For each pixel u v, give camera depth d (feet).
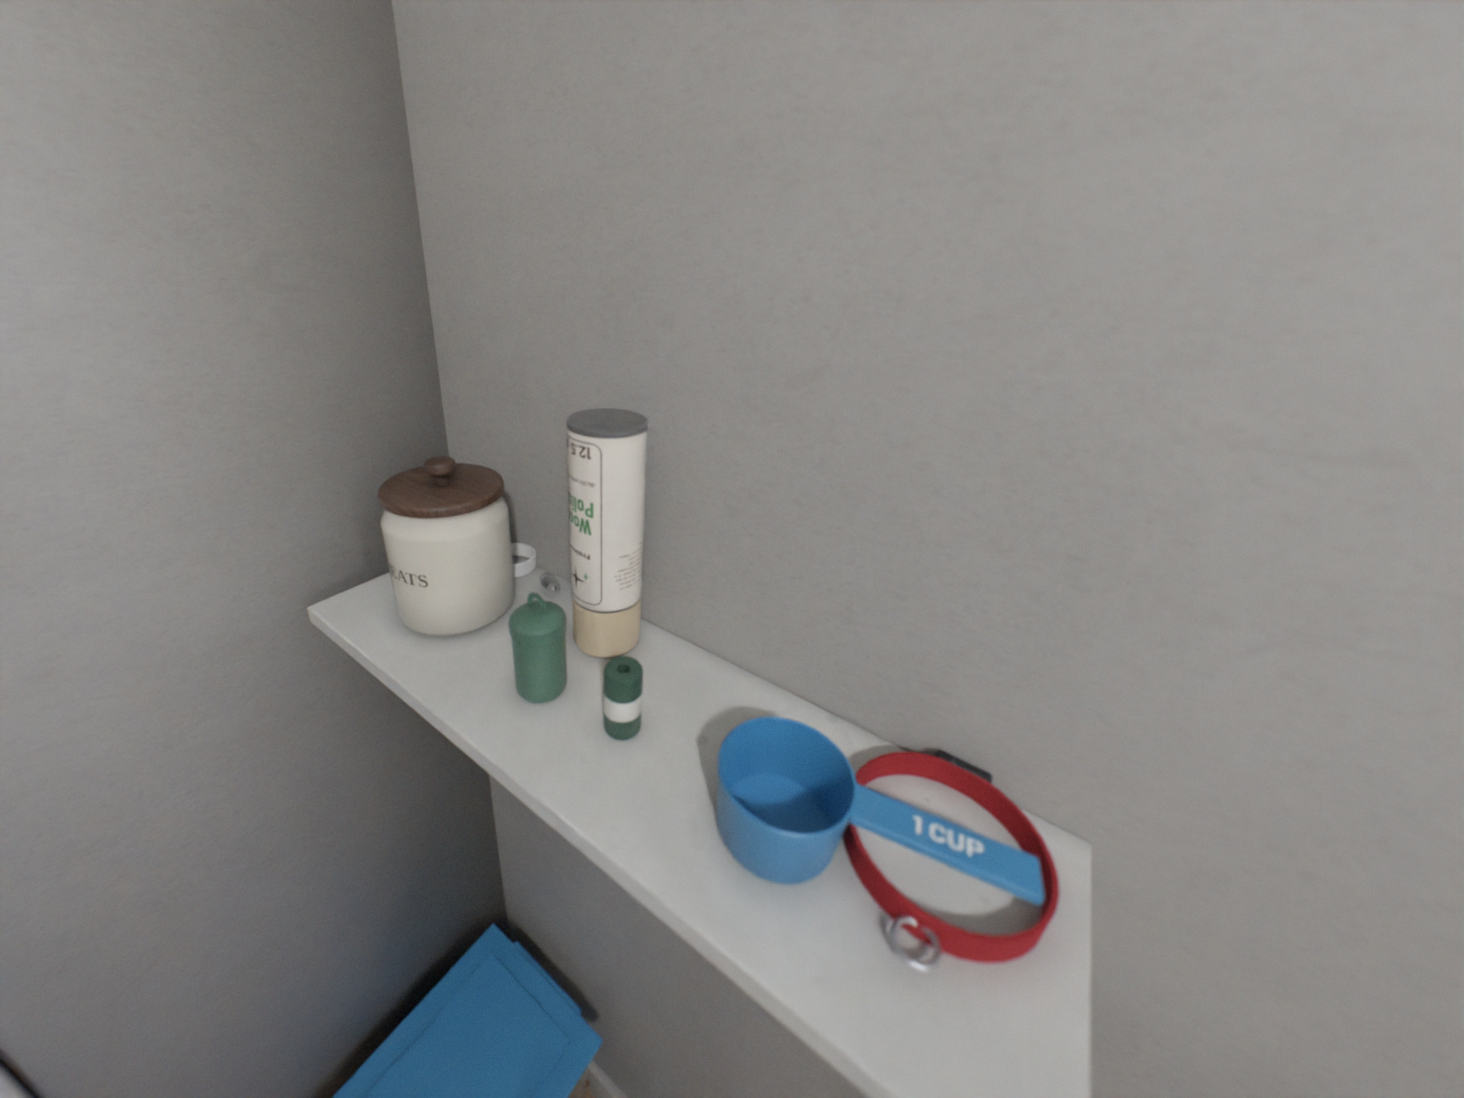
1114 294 0.876
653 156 1.273
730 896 1.033
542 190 1.498
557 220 1.500
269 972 2.209
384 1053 2.696
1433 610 0.781
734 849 1.078
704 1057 2.528
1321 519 0.818
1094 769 1.120
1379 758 0.863
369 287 1.783
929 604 1.217
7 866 1.458
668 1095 2.905
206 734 1.765
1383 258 0.712
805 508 1.326
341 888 2.384
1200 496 0.891
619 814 1.172
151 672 1.597
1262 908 1.021
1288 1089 1.092
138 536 1.485
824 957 0.950
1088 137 0.838
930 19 0.904
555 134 1.415
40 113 1.156
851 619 1.346
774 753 1.246
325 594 1.954
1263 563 0.871
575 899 2.825
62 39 1.152
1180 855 1.075
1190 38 0.749
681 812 1.183
